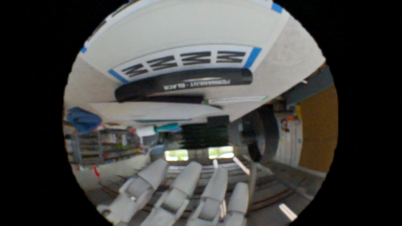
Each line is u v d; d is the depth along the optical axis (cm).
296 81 11.6
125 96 9.9
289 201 173.8
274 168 372.4
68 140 112.9
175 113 31.1
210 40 6.2
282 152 440.9
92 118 22.4
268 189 319.2
